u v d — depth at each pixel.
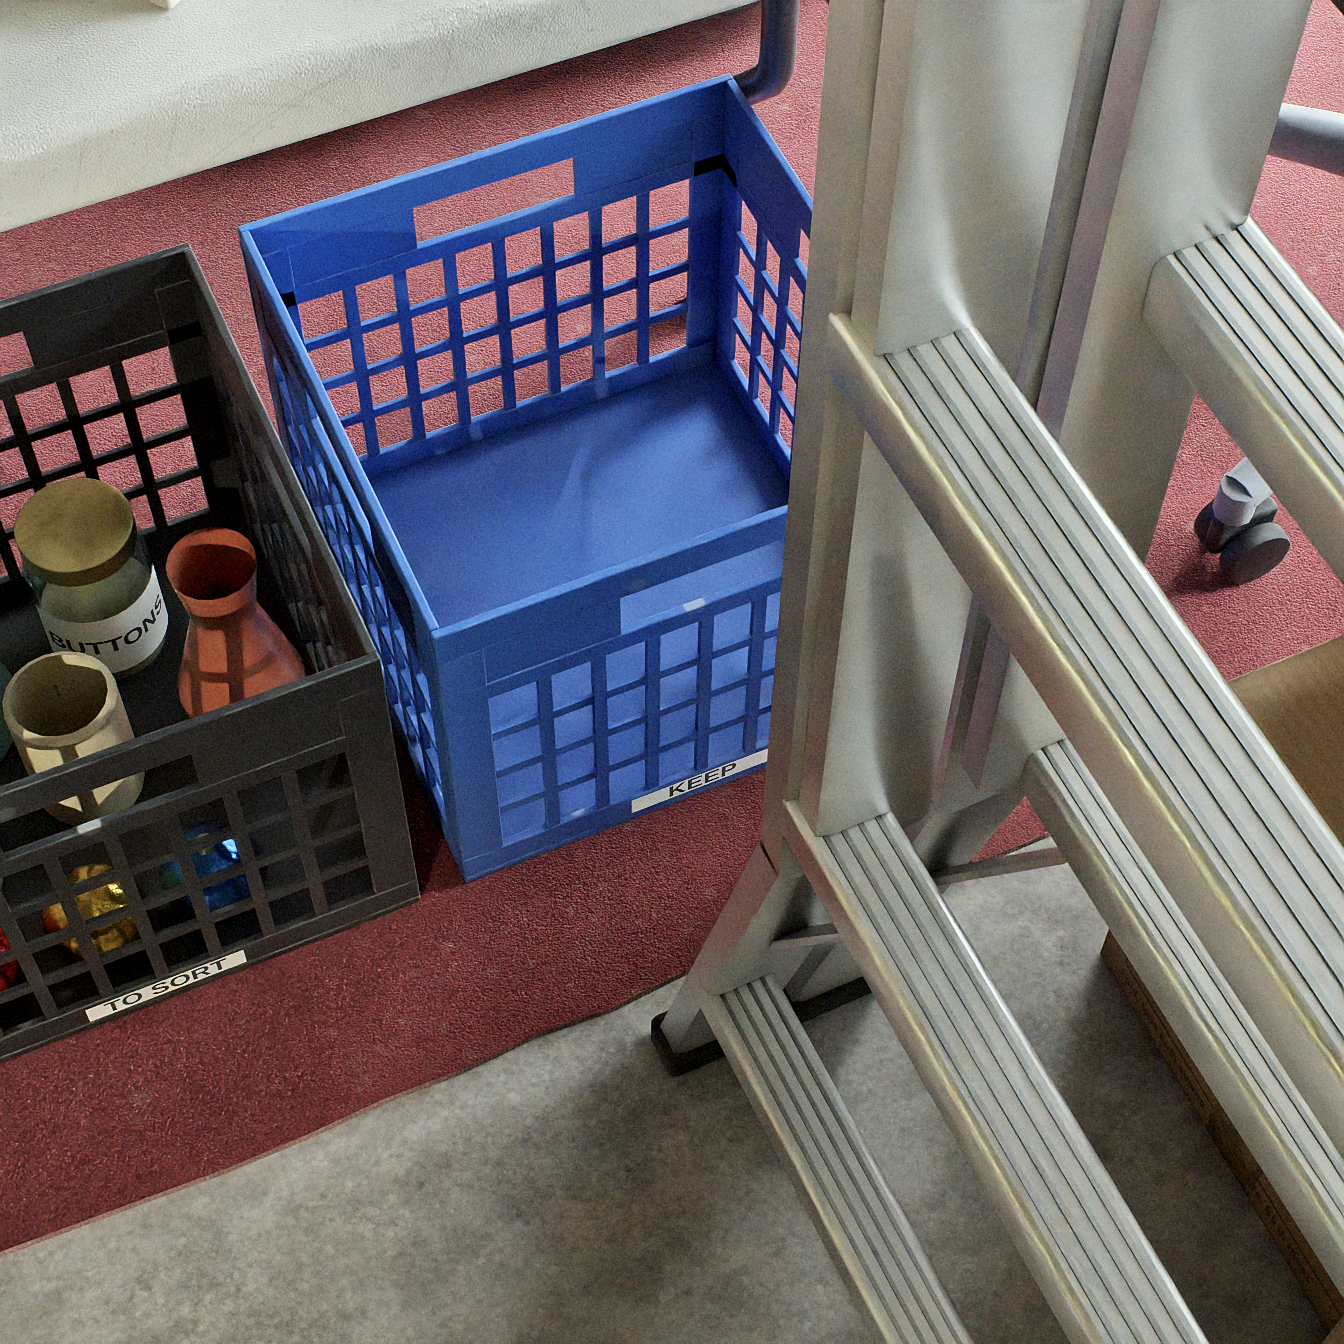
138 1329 1.382
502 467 1.702
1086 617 0.691
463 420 1.690
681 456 1.709
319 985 1.493
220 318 1.417
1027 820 1.560
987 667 0.973
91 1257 1.405
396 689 1.524
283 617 1.631
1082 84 0.721
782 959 1.275
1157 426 0.851
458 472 1.699
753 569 1.656
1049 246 0.780
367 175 1.867
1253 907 0.641
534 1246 1.411
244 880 1.465
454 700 1.352
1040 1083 0.941
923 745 0.971
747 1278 1.401
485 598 1.641
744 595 1.394
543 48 0.924
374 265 1.527
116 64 0.878
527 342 1.777
